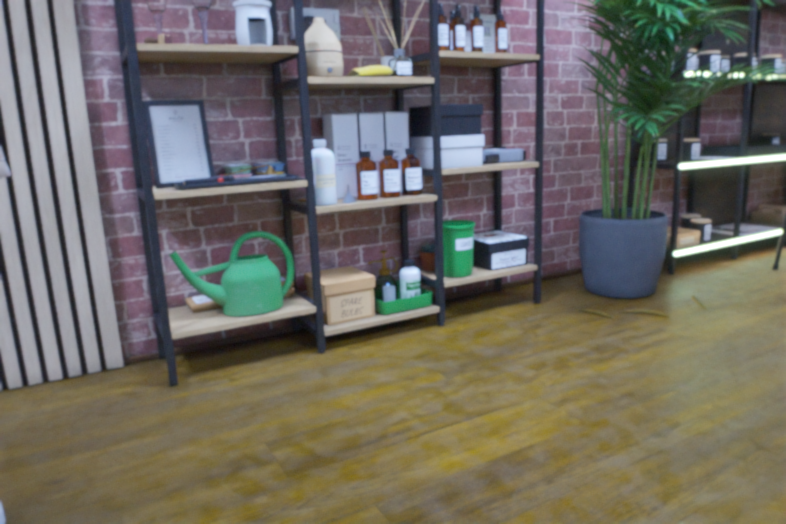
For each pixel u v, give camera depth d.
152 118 1.474
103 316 1.545
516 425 1.210
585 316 1.869
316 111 1.761
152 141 1.467
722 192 2.778
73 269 1.490
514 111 2.118
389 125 1.775
